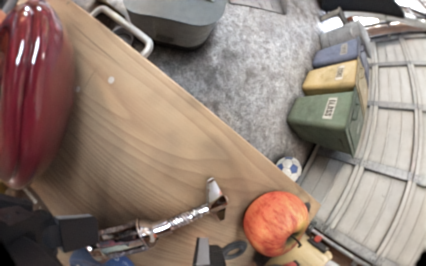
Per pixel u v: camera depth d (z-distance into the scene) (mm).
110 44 87
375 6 496
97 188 92
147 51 151
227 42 842
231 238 145
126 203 102
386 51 704
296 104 1033
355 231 447
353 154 639
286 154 1101
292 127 1061
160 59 725
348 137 563
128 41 643
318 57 1083
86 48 79
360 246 323
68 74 58
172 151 113
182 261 127
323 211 781
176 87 110
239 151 134
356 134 607
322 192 897
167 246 119
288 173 886
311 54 1132
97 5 516
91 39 79
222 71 851
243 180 139
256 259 156
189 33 557
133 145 102
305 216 98
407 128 380
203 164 123
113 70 91
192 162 120
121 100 96
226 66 856
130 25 137
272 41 957
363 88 636
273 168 151
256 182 145
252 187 144
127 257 102
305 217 97
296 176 875
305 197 188
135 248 84
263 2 897
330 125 661
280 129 1047
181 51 758
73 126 82
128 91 97
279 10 956
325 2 1052
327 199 819
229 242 145
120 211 100
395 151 450
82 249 66
